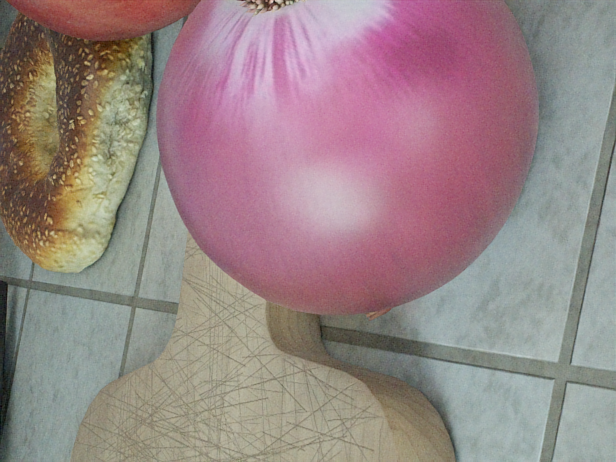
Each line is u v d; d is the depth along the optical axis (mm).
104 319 408
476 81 205
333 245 207
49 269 422
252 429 282
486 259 250
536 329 234
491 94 208
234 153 205
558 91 240
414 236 209
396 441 239
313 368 265
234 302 299
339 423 253
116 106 390
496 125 209
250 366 287
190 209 219
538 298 235
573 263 229
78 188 397
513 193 223
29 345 462
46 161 421
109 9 338
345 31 200
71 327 431
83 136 390
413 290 223
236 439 288
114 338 399
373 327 279
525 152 220
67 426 420
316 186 202
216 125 206
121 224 408
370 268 212
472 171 208
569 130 236
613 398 216
